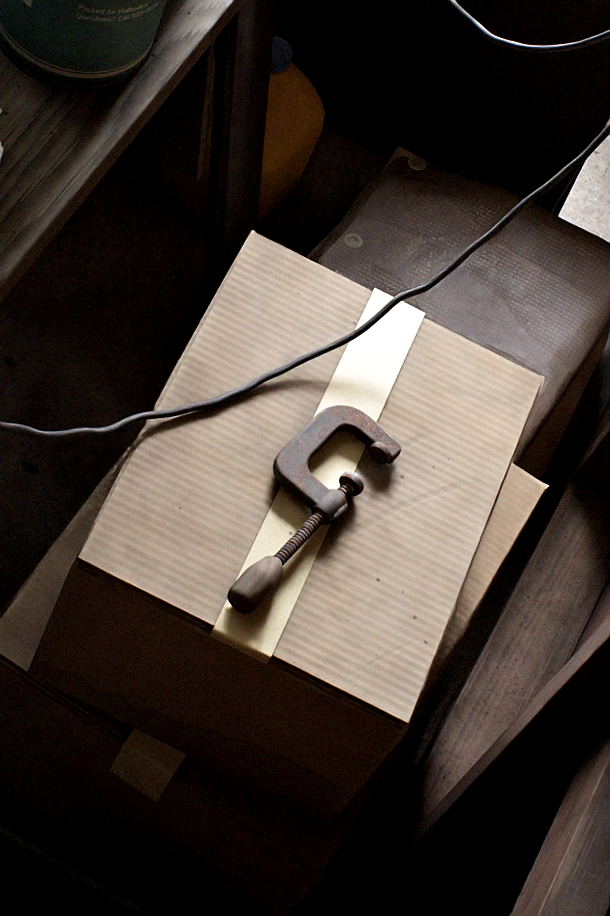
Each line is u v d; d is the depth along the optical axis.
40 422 2.263
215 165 2.079
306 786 1.667
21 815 1.897
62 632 1.624
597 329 2.325
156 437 1.613
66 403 2.286
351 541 1.613
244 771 1.686
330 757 1.616
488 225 2.390
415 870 1.859
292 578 1.578
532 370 2.264
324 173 2.574
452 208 2.400
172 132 2.010
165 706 1.650
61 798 1.827
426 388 1.714
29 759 1.805
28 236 1.510
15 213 1.518
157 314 2.386
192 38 1.662
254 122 2.094
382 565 1.609
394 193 2.407
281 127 2.367
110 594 1.551
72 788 1.801
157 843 1.791
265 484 1.619
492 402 1.726
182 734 1.677
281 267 1.739
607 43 2.422
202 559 1.566
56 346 2.322
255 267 1.732
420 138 2.581
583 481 2.373
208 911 1.836
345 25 2.533
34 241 1.510
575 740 1.590
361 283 2.307
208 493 1.599
